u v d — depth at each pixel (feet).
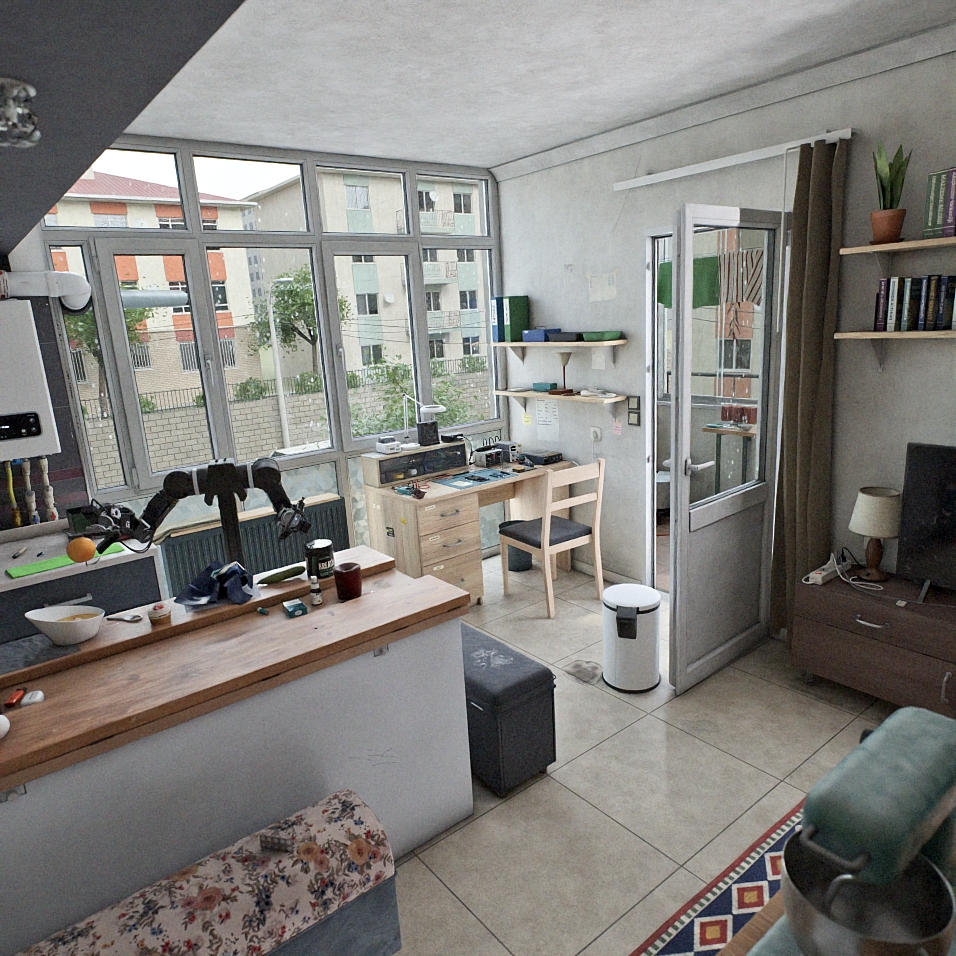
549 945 6.322
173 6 2.622
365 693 6.834
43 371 9.517
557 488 14.989
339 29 7.256
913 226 8.995
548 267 14.218
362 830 5.902
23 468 10.011
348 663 6.658
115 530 7.317
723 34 8.038
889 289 9.007
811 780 8.255
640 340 12.759
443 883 7.086
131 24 2.753
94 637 6.832
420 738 7.362
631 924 6.484
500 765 8.025
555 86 9.550
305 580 8.006
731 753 8.831
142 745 5.569
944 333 8.334
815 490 10.209
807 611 9.826
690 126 11.121
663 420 19.315
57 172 5.128
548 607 12.969
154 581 9.026
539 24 7.439
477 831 7.766
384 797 7.183
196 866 5.560
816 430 9.936
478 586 13.582
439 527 12.764
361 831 5.894
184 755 5.796
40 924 5.301
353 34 7.404
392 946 6.123
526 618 13.056
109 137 4.304
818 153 9.201
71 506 10.838
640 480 13.405
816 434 9.953
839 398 10.154
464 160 13.809
